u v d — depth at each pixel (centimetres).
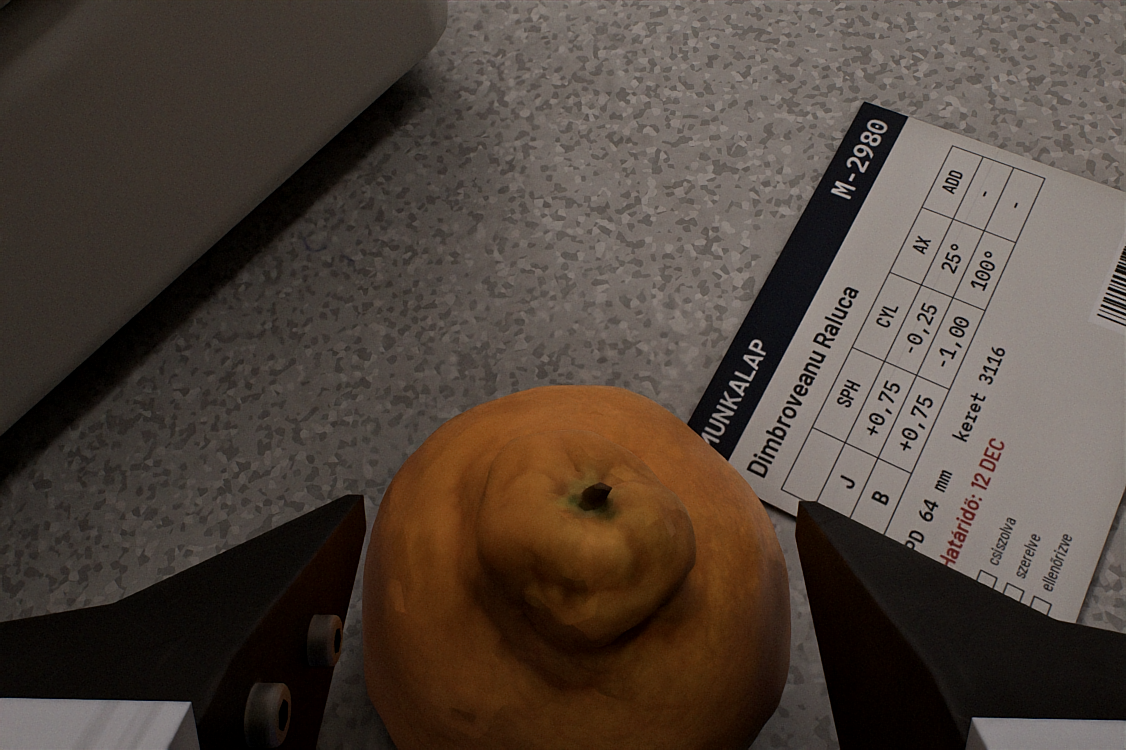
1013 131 22.4
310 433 21.3
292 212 23.9
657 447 13.8
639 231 22.5
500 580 11.7
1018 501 18.7
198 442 21.5
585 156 23.6
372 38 21.8
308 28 20.2
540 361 21.4
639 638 12.1
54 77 16.6
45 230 18.3
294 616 10.8
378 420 21.2
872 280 21.1
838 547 12.0
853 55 23.9
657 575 11.5
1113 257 20.6
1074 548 18.2
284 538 12.2
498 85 24.8
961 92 23.0
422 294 22.5
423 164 24.1
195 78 18.8
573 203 23.0
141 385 22.3
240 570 11.1
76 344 20.5
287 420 21.5
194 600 10.2
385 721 14.4
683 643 12.4
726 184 22.7
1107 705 8.3
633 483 12.0
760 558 13.7
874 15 24.3
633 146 23.5
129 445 21.7
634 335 21.4
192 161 20.0
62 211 18.3
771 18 24.7
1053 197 21.4
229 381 22.1
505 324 21.9
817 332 20.7
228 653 8.9
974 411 19.6
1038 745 7.5
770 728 17.6
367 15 21.3
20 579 20.7
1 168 16.8
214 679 8.6
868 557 11.6
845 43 24.1
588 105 24.2
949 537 18.6
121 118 18.1
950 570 11.2
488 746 12.8
